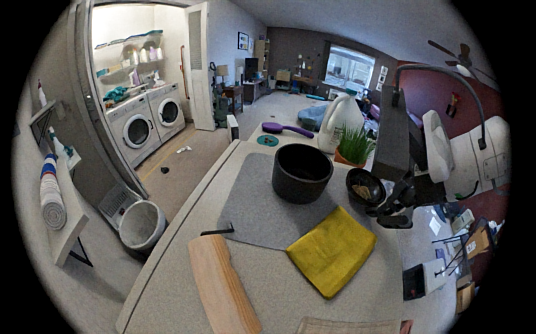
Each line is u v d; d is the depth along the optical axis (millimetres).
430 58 1123
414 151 97
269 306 123
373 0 674
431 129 78
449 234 742
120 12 586
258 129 655
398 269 133
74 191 132
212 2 1272
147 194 1191
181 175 1492
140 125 1674
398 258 148
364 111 4183
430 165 72
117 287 152
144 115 1452
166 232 184
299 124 2657
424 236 880
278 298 131
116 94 1011
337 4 1215
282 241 192
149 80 1625
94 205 738
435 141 71
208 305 91
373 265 151
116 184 957
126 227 637
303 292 136
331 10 1525
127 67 1217
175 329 79
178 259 156
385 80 3501
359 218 219
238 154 343
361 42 2951
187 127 2367
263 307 122
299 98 4232
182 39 1492
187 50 1438
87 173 663
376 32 1688
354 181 267
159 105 1655
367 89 3638
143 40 1228
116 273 213
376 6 775
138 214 759
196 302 116
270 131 636
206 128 2248
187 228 195
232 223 209
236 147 367
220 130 2300
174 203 1212
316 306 119
